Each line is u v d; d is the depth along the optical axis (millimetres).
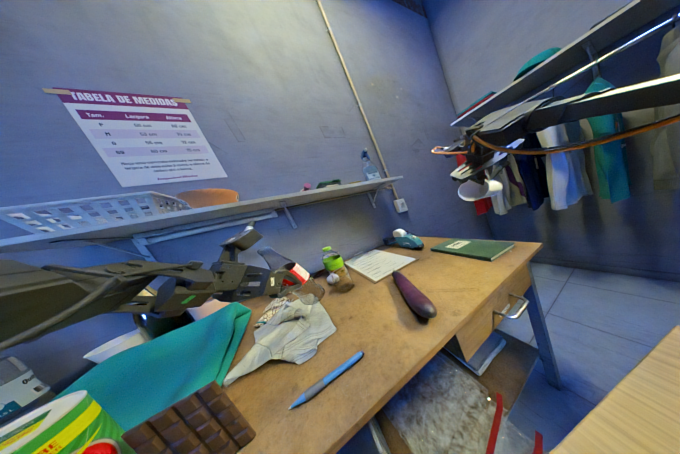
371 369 218
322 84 791
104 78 476
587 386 541
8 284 73
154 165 514
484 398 476
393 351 236
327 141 790
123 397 265
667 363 199
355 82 880
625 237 902
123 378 307
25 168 410
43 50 430
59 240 328
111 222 336
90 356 356
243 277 212
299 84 739
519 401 548
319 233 752
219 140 595
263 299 564
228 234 595
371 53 939
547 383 574
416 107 1098
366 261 670
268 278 190
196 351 333
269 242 656
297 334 307
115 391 281
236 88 626
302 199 596
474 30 1028
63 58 444
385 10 1005
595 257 1031
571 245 1098
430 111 1166
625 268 947
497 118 226
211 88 590
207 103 583
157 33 531
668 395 175
